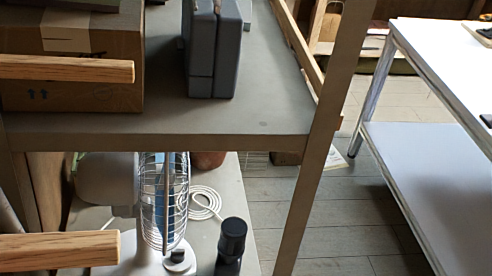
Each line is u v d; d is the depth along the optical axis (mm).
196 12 587
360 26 529
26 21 519
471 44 1757
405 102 2761
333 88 578
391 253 1811
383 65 1930
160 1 888
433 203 1729
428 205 1716
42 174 933
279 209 1912
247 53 789
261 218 1858
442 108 2762
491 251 1578
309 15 3077
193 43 600
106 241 296
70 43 529
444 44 1724
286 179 2066
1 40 514
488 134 1280
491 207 1757
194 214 1161
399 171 1853
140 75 572
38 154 901
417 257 1815
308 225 1864
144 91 652
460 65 1598
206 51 610
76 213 1122
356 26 528
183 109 630
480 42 1779
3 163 569
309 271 1687
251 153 2006
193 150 609
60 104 576
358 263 1749
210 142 605
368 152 2314
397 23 1829
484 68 1604
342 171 2167
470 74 1552
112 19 549
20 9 538
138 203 812
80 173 787
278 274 821
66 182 1178
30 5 550
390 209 2008
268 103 673
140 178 757
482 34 1792
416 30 1797
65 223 1172
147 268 980
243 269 1057
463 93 1439
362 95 2760
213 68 635
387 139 2020
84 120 581
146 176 1253
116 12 562
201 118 620
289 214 722
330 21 2722
